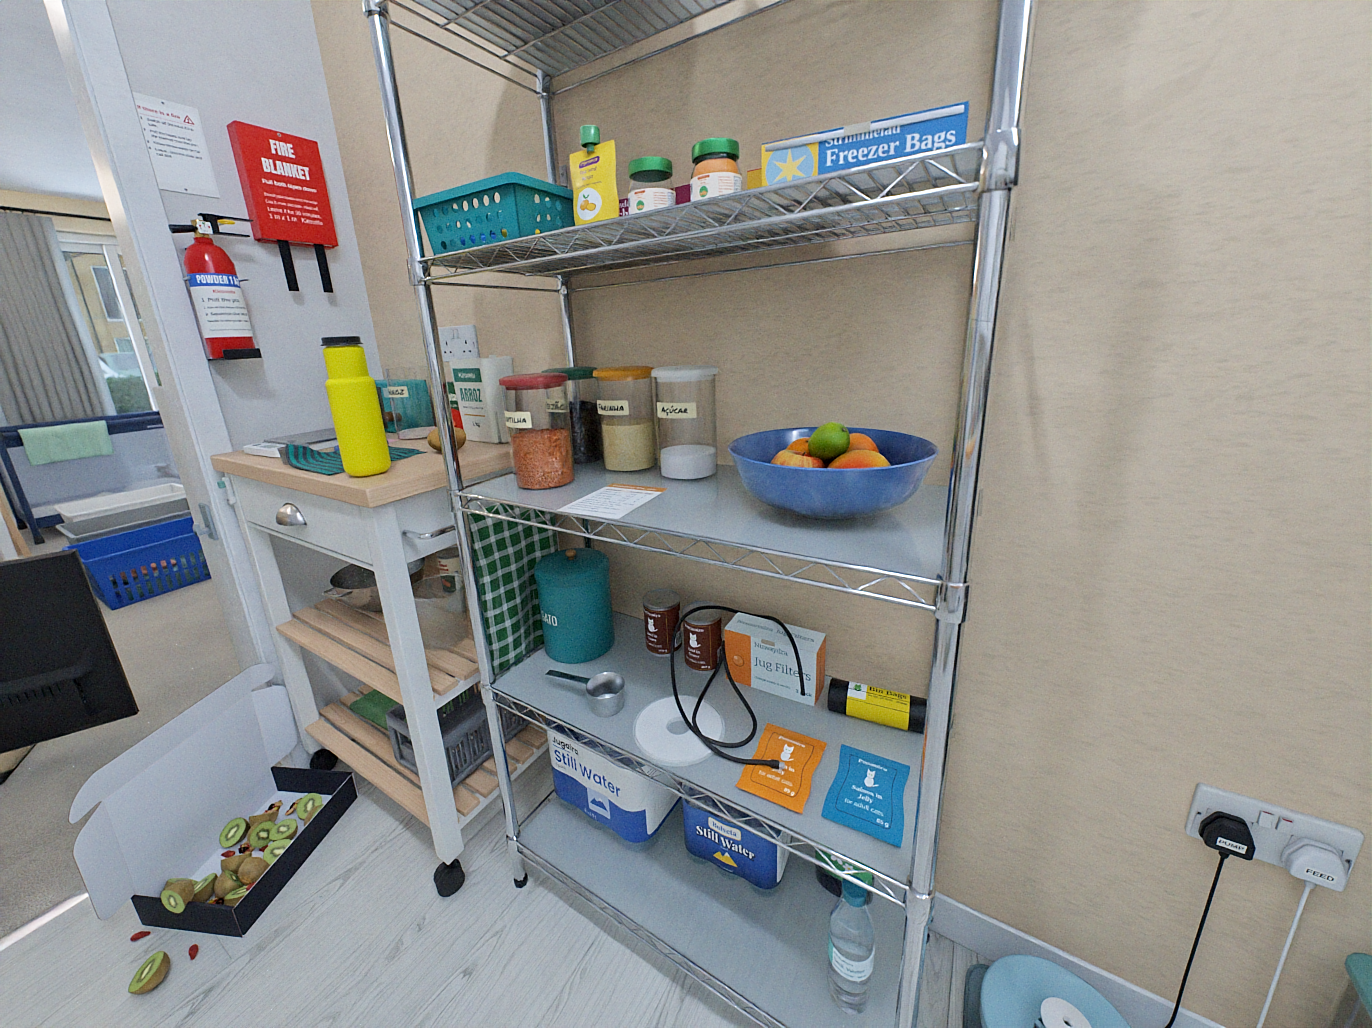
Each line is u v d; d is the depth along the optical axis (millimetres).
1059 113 606
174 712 1688
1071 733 766
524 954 969
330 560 1437
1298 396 562
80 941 1029
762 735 798
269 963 975
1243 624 633
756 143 795
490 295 1187
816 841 636
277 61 1223
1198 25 534
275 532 1117
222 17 1133
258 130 1169
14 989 955
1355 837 620
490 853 1165
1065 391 669
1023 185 640
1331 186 515
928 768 525
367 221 1363
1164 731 704
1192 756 694
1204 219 566
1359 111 495
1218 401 596
